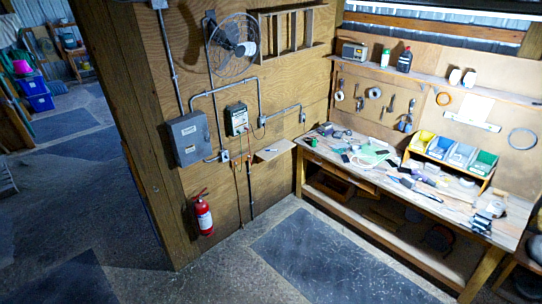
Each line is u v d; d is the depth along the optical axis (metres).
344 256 3.056
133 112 1.962
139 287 2.797
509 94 2.193
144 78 1.922
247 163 2.979
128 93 1.889
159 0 1.756
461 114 2.541
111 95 1.822
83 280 2.864
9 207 3.746
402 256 2.890
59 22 6.980
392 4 1.901
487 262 2.257
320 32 2.982
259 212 3.538
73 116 5.962
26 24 6.745
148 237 3.306
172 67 2.006
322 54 3.153
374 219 3.121
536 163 2.293
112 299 2.698
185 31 1.988
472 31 2.364
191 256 2.985
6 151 4.752
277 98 2.929
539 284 2.629
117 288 2.791
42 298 2.715
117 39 1.723
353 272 2.898
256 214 3.510
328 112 3.681
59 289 2.788
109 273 2.928
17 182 4.168
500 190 2.518
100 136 5.255
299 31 2.762
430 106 2.709
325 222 3.462
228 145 2.715
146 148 2.138
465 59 2.350
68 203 3.794
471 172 2.460
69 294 2.744
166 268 2.966
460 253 2.791
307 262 3.001
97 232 3.377
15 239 3.307
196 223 2.675
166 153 2.275
